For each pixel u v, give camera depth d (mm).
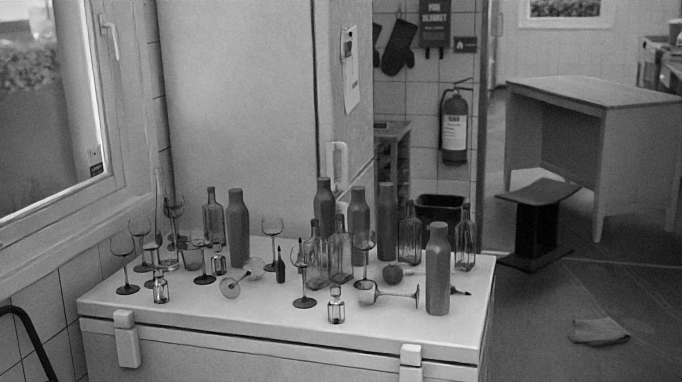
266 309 1967
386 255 2266
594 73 9967
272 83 2407
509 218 4951
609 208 4414
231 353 1961
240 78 2435
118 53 2306
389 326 1855
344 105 2514
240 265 2246
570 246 4421
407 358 1769
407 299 2006
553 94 4716
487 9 3872
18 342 1927
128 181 2500
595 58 9905
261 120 2460
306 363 1900
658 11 9507
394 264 2117
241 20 2371
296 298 2030
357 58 2644
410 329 1836
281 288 2098
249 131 2485
